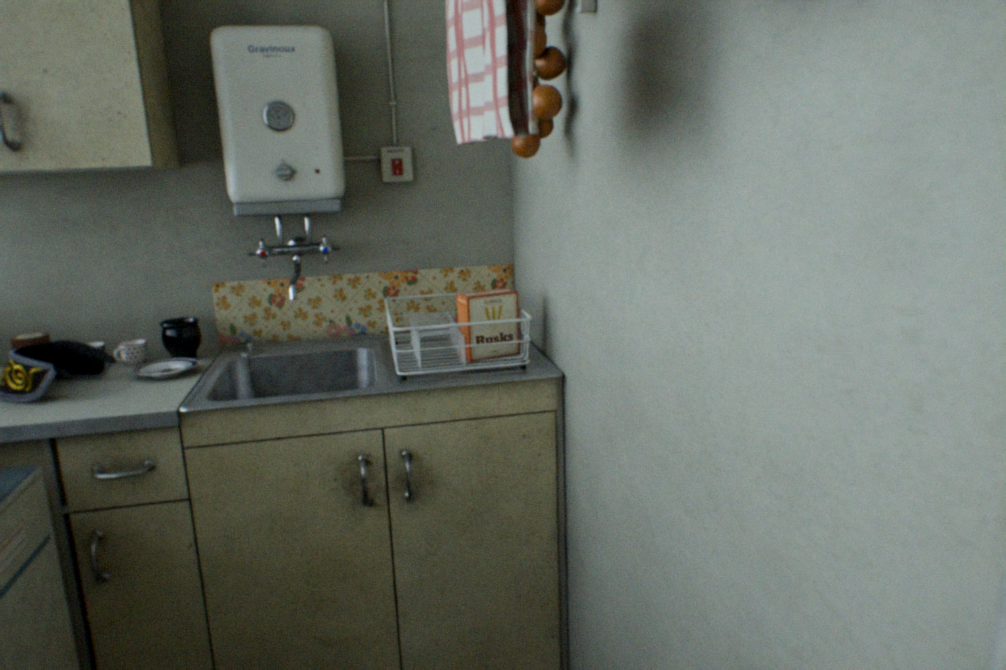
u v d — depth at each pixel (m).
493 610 1.680
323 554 1.570
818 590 0.719
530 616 1.702
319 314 1.950
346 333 1.975
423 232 1.961
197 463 1.476
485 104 0.876
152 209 1.820
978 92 0.491
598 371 1.357
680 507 1.034
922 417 0.565
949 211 0.523
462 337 1.638
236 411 1.469
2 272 1.784
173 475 1.472
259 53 1.618
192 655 1.561
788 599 0.774
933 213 0.538
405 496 1.576
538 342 1.815
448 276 1.996
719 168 0.847
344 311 1.962
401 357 1.706
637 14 1.047
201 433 1.465
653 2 0.990
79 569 1.520
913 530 0.584
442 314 1.803
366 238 1.936
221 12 1.757
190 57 1.765
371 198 1.917
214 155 1.821
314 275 1.930
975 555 0.524
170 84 1.762
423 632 1.657
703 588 0.980
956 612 0.546
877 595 0.633
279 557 1.552
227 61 1.609
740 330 0.829
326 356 1.878
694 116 0.899
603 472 1.375
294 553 1.557
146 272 1.848
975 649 0.531
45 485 1.444
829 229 0.658
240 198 1.679
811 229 0.684
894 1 0.559
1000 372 0.491
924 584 0.576
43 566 1.353
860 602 0.656
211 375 1.681
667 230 1.004
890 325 0.591
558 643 1.732
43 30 1.461
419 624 1.650
